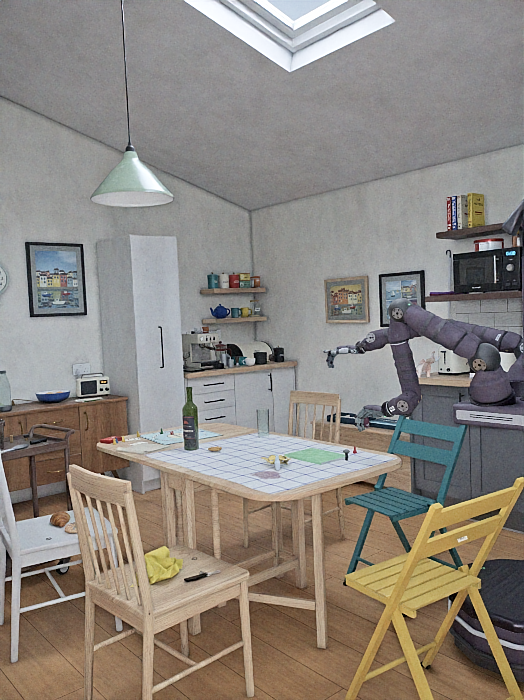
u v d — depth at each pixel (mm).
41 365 4913
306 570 3307
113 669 2451
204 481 2423
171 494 2797
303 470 2492
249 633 2225
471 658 2344
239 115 4333
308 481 2328
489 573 2583
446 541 1893
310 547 3625
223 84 3969
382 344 2934
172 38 3575
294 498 2179
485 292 4331
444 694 2203
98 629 2773
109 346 5141
